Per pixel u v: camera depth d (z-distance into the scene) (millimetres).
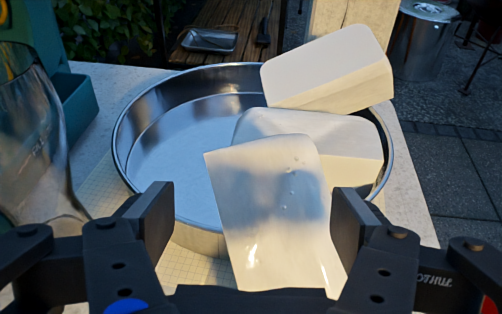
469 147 1577
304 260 162
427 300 92
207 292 71
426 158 1501
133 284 62
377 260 73
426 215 291
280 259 163
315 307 67
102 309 55
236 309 65
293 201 164
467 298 88
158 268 241
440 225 1231
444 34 1819
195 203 284
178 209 279
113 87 412
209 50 1635
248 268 161
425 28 1800
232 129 362
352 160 251
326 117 280
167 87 362
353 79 302
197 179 305
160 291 60
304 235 163
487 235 1207
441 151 1543
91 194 287
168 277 236
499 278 76
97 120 363
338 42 319
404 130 1649
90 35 1268
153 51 2097
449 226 1230
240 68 395
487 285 77
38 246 83
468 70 2168
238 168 164
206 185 300
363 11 393
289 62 330
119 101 391
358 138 264
